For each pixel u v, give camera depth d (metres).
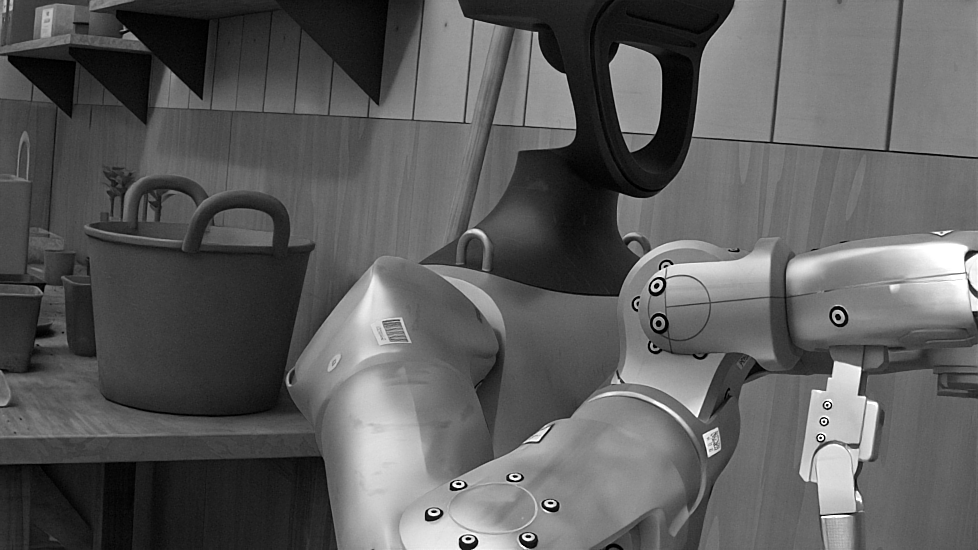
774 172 1.212
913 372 1.061
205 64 2.601
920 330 0.477
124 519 2.773
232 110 2.471
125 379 1.761
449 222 1.588
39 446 1.560
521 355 0.616
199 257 1.709
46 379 1.899
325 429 0.516
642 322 0.529
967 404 1.011
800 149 1.184
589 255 0.682
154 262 1.709
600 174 0.667
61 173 3.701
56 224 3.732
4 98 3.704
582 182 0.684
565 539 0.416
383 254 1.899
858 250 0.489
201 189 2.020
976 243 0.470
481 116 1.582
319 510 1.807
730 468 1.251
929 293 0.471
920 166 1.061
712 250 0.526
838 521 0.502
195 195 2.015
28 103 3.741
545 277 0.653
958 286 0.466
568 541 0.416
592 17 0.636
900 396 1.072
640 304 0.531
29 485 1.599
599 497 0.435
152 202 2.356
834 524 0.502
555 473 0.443
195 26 2.581
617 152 0.653
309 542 1.805
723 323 0.512
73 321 2.111
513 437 0.615
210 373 1.751
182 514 2.658
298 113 2.189
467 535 0.410
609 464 0.451
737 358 0.521
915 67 1.067
